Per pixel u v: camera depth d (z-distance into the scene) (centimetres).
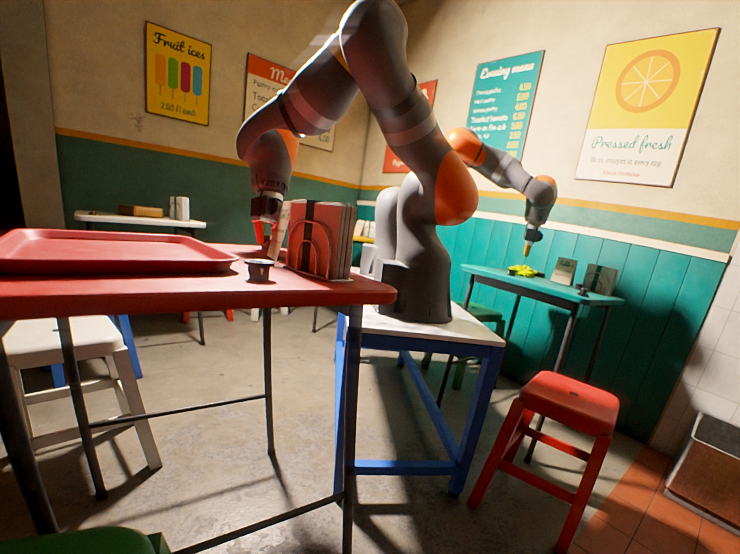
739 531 113.5
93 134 177.5
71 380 69.9
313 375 186.3
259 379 170.7
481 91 210.0
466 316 117.3
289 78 237.4
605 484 135.8
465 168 85.1
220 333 219.6
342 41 56.1
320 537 91.4
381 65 57.9
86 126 173.7
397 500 110.8
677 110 138.2
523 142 196.7
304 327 260.2
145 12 168.7
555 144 184.2
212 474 104.4
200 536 82.7
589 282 154.3
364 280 62.1
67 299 29.2
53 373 118.0
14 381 67.1
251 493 100.9
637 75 146.4
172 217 169.7
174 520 85.1
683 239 148.1
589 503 123.1
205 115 212.7
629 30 145.0
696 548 106.1
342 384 90.3
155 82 186.3
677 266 151.3
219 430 126.2
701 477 120.4
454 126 232.0
